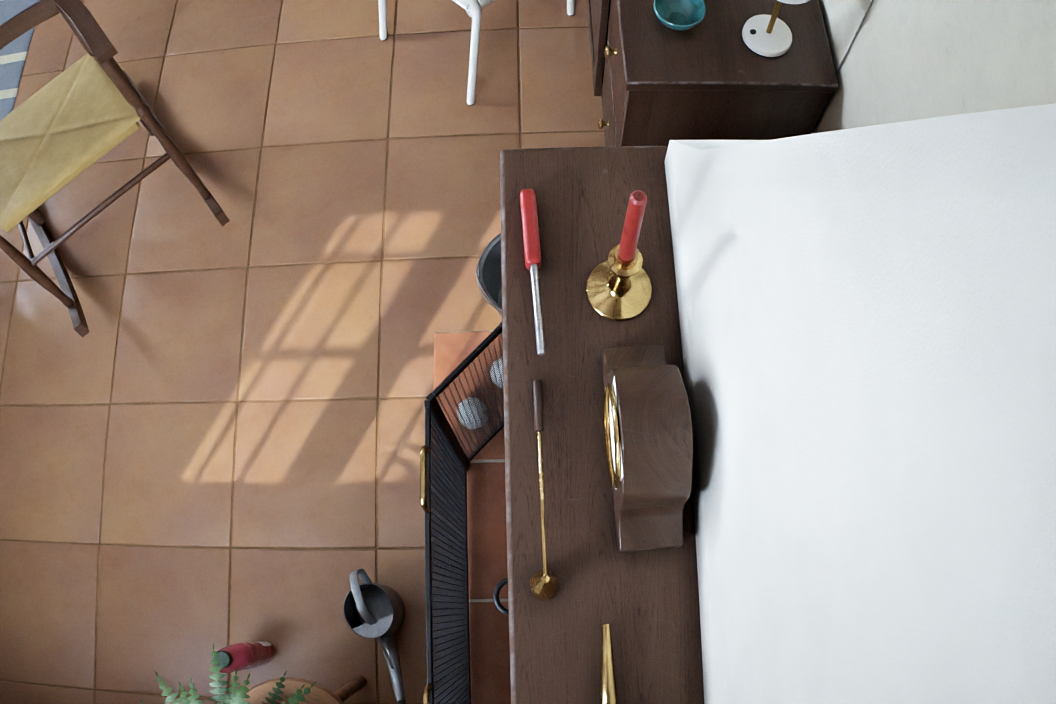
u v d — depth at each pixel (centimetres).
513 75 253.9
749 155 81.9
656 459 92.4
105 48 172.1
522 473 107.5
